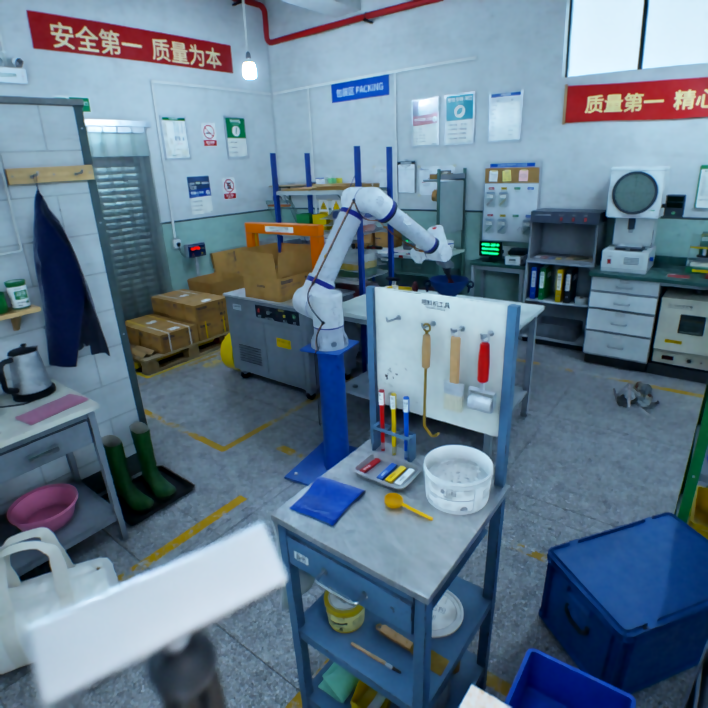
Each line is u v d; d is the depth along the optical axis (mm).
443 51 4597
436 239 2741
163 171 5094
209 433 3248
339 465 1377
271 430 3256
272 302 3509
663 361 3764
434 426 3216
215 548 187
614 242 3961
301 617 1315
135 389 2728
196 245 5431
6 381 2186
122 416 2694
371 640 1276
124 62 4543
